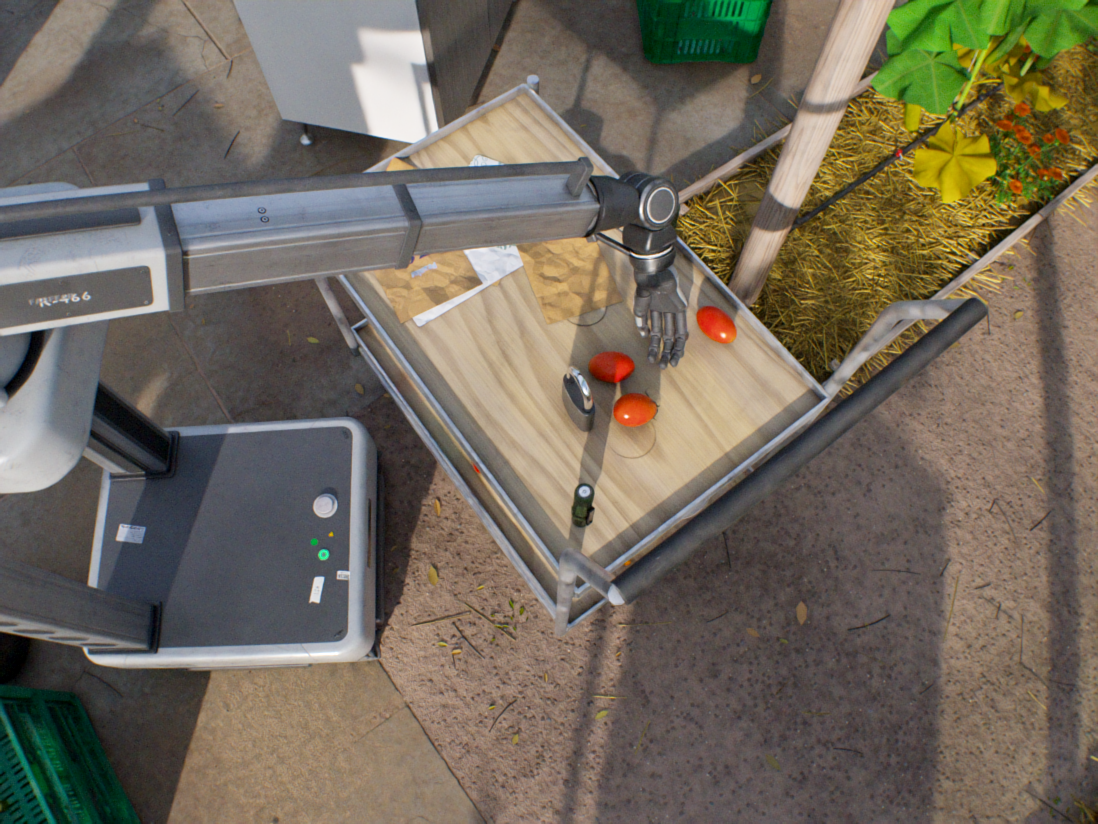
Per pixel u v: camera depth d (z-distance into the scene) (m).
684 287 1.244
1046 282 1.965
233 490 1.490
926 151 1.751
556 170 0.869
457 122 1.359
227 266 0.731
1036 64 1.845
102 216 0.656
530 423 1.157
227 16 2.369
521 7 2.357
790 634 1.632
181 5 2.397
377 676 1.609
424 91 1.818
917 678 1.591
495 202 0.867
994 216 1.982
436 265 1.259
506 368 1.192
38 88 2.273
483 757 1.545
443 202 0.838
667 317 1.145
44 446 0.705
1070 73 2.190
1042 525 1.714
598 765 1.537
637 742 1.554
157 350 1.907
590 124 2.168
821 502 1.742
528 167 0.849
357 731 1.566
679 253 1.269
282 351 1.899
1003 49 1.443
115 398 1.306
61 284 0.640
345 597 1.411
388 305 1.236
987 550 1.694
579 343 1.207
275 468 1.507
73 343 0.745
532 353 1.201
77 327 0.754
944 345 0.784
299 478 1.499
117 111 2.221
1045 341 1.897
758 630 1.636
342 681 1.604
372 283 1.252
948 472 1.766
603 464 1.132
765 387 1.177
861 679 1.593
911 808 1.492
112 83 2.268
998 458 1.778
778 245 1.636
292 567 1.433
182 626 1.391
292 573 1.429
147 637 1.360
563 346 1.205
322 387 1.863
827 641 1.624
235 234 0.710
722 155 2.123
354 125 2.004
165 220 0.679
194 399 1.854
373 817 1.503
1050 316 1.925
